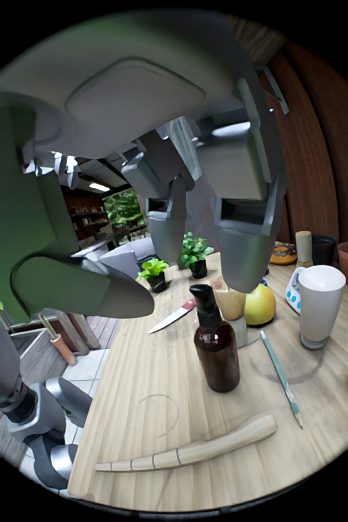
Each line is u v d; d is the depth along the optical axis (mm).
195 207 2242
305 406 112
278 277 366
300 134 310
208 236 2018
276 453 81
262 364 188
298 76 196
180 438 130
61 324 1363
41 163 283
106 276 52
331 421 80
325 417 88
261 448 93
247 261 67
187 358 244
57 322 1356
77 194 4029
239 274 72
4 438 407
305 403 115
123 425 156
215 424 136
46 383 334
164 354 266
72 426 728
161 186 91
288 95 265
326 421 83
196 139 52
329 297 131
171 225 103
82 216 4077
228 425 130
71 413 337
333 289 127
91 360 1363
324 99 180
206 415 149
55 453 154
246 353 215
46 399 247
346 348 141
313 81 171
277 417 117
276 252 413
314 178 336
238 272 72
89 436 141
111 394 207
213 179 58
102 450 122
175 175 92
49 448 161
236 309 204
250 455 90
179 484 79
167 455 103
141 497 66
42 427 182
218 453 96
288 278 347
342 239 314
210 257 651
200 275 495
